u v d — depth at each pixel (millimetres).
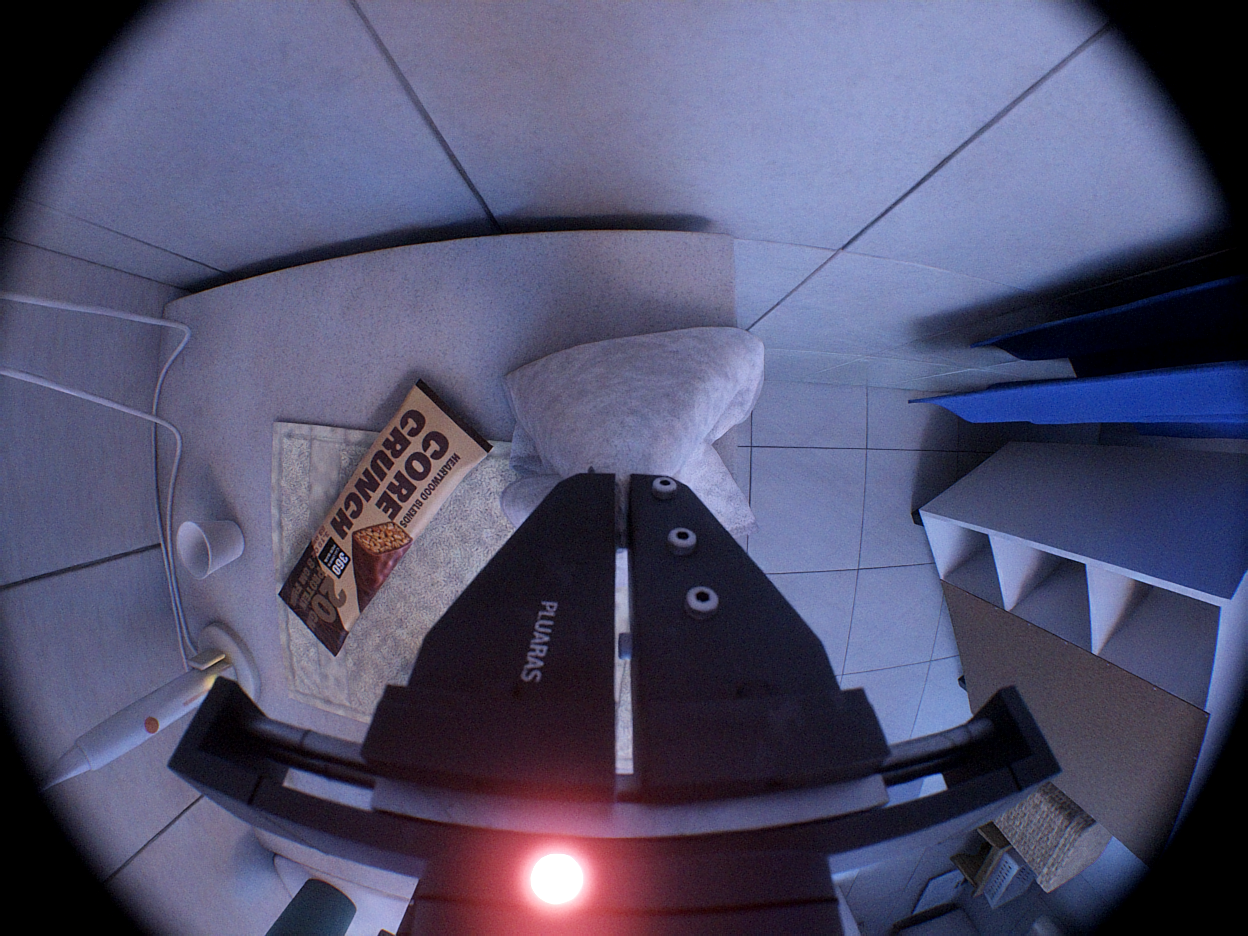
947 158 158
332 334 253
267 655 272
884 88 122
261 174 163
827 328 534
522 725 53
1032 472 796
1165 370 151
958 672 1149
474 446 242
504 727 53
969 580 936
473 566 258
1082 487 619
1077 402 286
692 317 250
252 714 57
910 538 1120
